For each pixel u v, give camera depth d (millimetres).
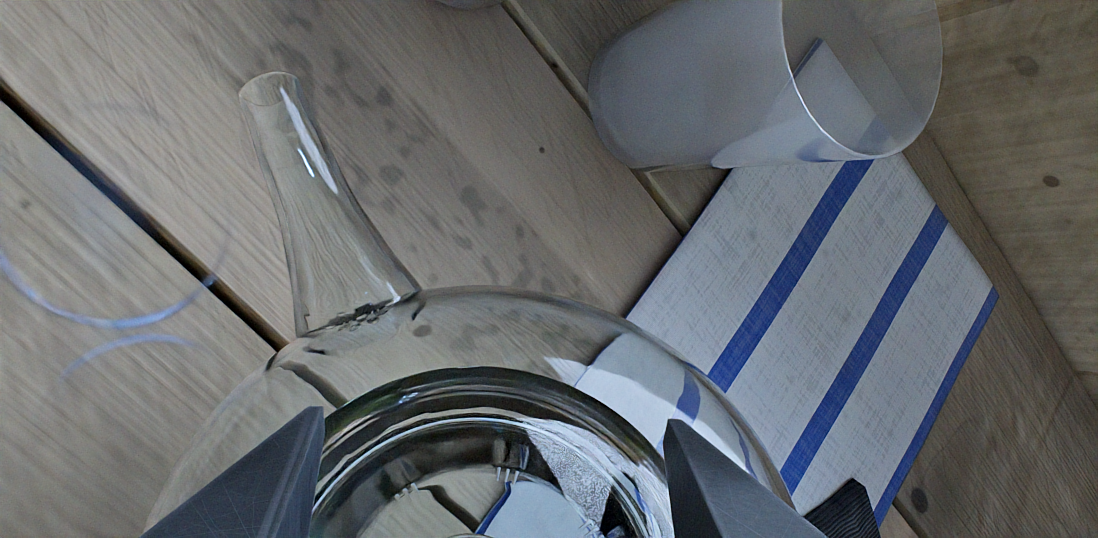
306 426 148
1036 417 531
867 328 448
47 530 261
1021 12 409
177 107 283
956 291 485
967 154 488
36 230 261
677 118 390
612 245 372
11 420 257
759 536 127
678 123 390
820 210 432
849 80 444
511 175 347
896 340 460
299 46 304
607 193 371
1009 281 520
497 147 344
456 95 335
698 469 144
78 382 266
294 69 303
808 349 426
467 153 337
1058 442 543
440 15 332
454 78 335
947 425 486
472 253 337
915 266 468
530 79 352
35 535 260
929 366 474
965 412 495
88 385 268
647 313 374
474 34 339
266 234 297
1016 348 522
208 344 286
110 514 270
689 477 145
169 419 279
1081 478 556
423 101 328
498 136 344
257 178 296
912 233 467
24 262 259
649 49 382
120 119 274
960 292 487
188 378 282
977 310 497
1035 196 482
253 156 295
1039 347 534
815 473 427
